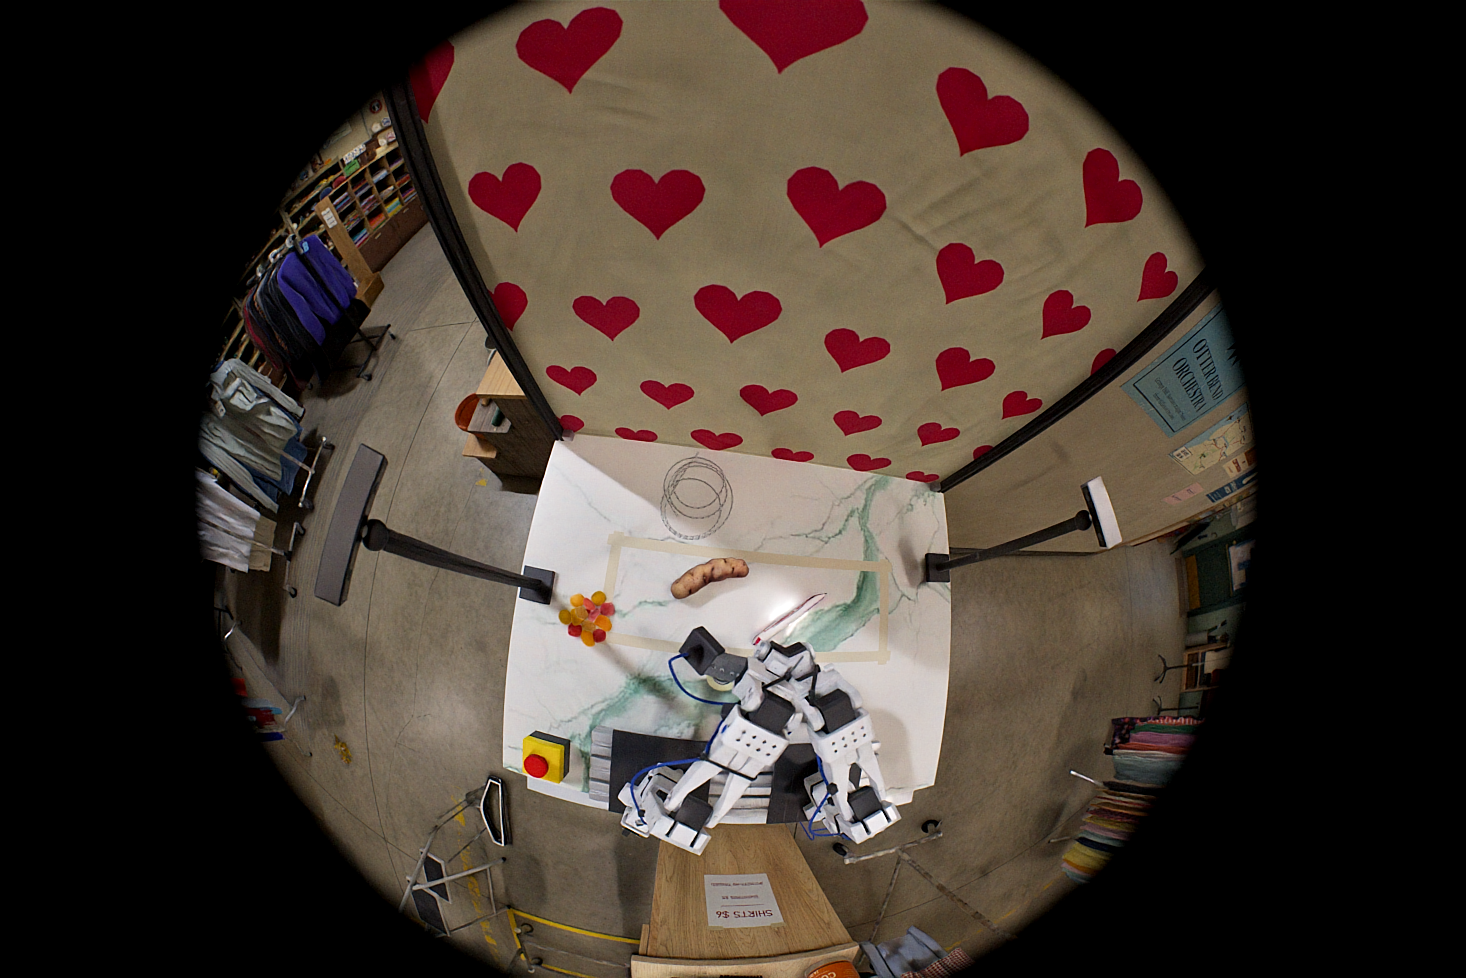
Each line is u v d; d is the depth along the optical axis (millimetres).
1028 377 335
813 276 287
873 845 1013
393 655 1091
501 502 1458
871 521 642
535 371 457
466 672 1154
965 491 847
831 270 277
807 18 65
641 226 247
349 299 1201
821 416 515
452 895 540
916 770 468
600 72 106
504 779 994
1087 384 294
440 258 2164
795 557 602
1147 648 1461
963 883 825
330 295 971
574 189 204
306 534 1159
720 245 266
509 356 395
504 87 95
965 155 133
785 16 65
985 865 867
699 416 553
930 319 304
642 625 535
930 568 607
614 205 225
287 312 694
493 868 742
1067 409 339
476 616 1257
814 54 92
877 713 511
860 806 232
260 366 1227
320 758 630
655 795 291
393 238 2079
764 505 631
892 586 600
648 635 531
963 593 1531
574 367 449
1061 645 1454
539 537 565
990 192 153
